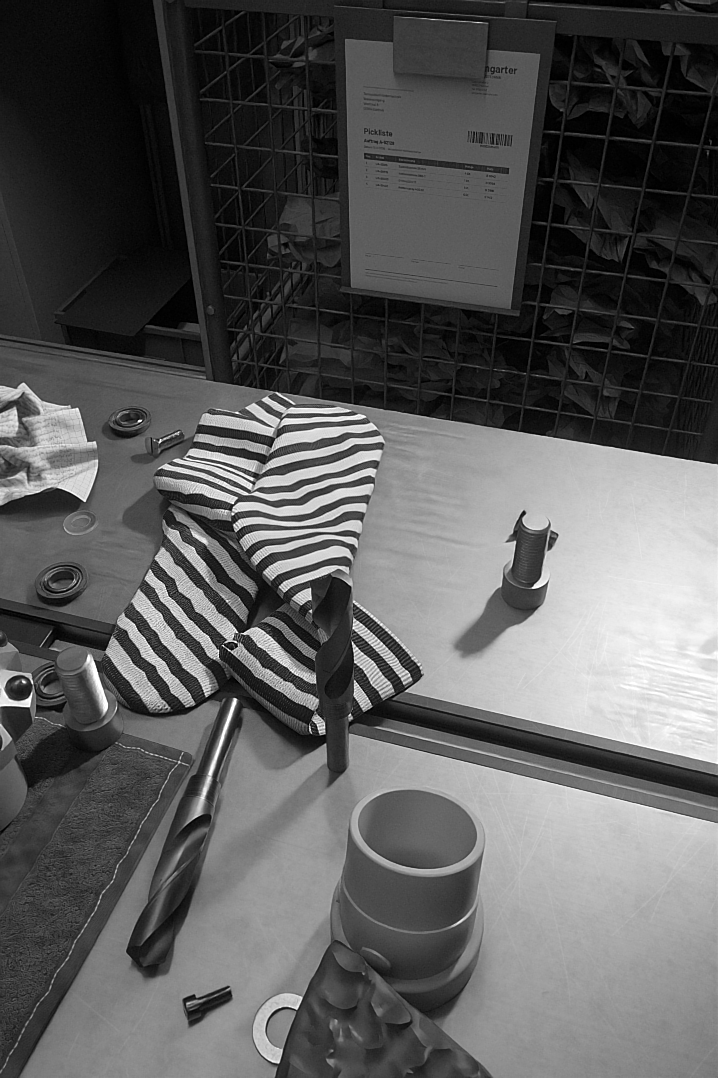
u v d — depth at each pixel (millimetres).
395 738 524
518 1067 400
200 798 476
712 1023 412
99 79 2099
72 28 1966
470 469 704
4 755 420
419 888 375
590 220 1115
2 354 830
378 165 1062
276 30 1294
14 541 648
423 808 428
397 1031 348
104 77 2117
